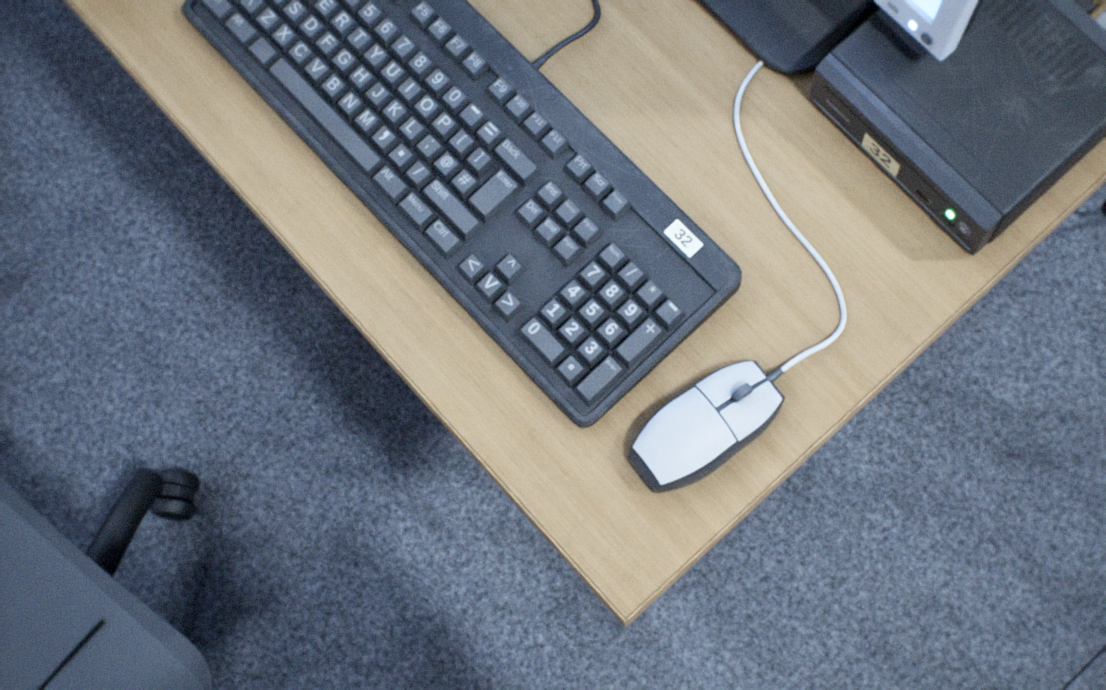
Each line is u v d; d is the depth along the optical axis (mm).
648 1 1221
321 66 1191
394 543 1844
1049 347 1886
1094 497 1833
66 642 1321
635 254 1142
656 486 1099
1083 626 1792
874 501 1840
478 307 1144
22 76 2032
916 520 1832
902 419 1867
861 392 1127
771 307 1148
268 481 1870
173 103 1210
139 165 1991
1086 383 1872
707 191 1175
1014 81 1129
